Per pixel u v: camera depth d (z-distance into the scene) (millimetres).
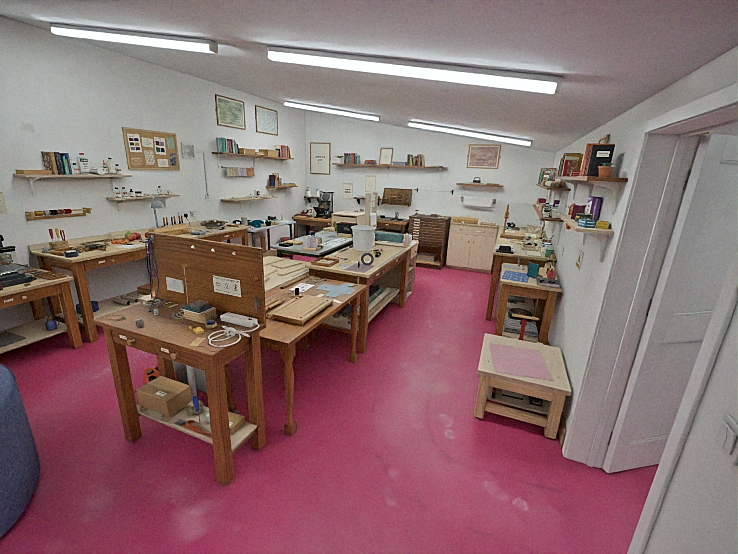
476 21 1265
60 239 3669
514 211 6340
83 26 2811
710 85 1199
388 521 1831
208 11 1767
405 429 2490
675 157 1687
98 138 3861
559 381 2396
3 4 2561
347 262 3612
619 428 2089
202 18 1915
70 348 3367
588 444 2214
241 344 1970
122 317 2064
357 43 1821
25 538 1677
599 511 1934
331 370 3181
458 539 1755
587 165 2132
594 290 2232
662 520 1078
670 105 1505
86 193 3831
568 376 2561
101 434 2330
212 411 1859
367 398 2811
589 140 3159
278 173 6853
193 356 1808
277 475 2076
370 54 1985
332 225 5430
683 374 2074
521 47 1433
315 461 2186
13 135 3212
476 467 2192
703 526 892
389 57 1970
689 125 1417
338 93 3817
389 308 4677
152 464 2116
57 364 3098
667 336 1929
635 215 1816
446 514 1881
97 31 2762
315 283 3179
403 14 1330
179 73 4638
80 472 2042
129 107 4116
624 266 1892
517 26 1240
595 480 2133
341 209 7660
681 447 1031
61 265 3375
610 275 1934
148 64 4247
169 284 2276
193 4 1702
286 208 7298
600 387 2099
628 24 1073
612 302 1959
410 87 2712
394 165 6743
